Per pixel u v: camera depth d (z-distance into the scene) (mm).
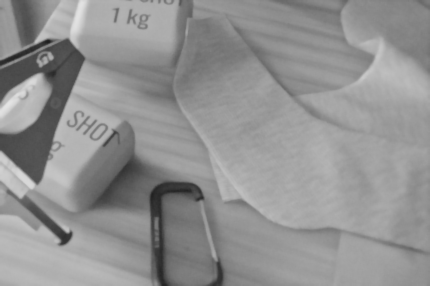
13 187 388
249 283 482
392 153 545
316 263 492
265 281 483
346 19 650
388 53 577
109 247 499
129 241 503
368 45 604
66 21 651
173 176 539
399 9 658
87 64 615
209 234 497
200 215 517
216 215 517
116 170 519
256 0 671
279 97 584
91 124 517
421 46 626
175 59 591
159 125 571
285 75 608
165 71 610
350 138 555
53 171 491
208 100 584
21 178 388
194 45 621
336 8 664
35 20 1178
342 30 645
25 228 509
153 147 557
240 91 591
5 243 501
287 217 512
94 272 487
